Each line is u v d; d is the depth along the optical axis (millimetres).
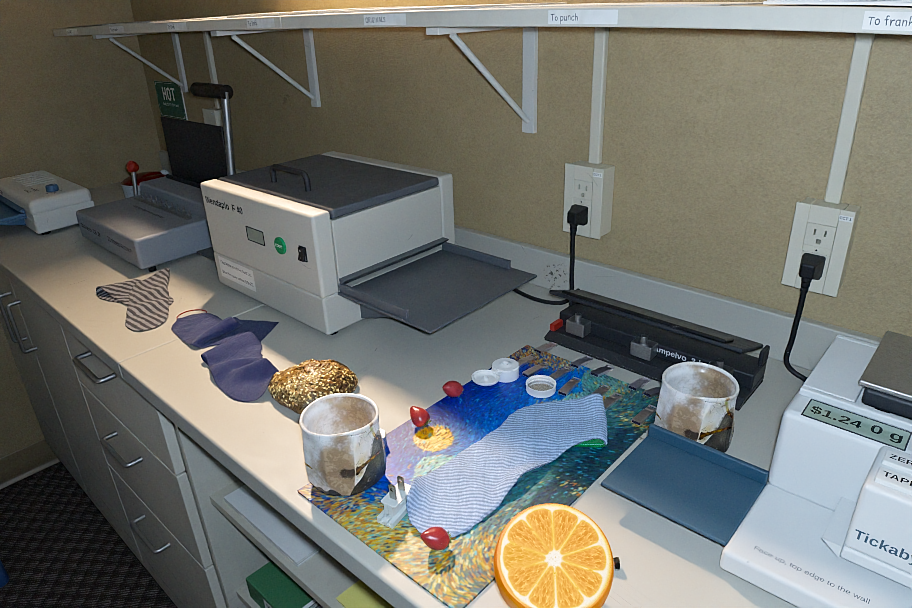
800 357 875
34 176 1738
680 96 888
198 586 1227
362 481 660
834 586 514
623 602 549
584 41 958
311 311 1002
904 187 739
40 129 1835
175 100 1918
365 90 1329
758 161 846
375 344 987
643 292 1014
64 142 1894
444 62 1158
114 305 1152
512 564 513
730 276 929
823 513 589
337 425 714
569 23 673
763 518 588
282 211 960
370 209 988
